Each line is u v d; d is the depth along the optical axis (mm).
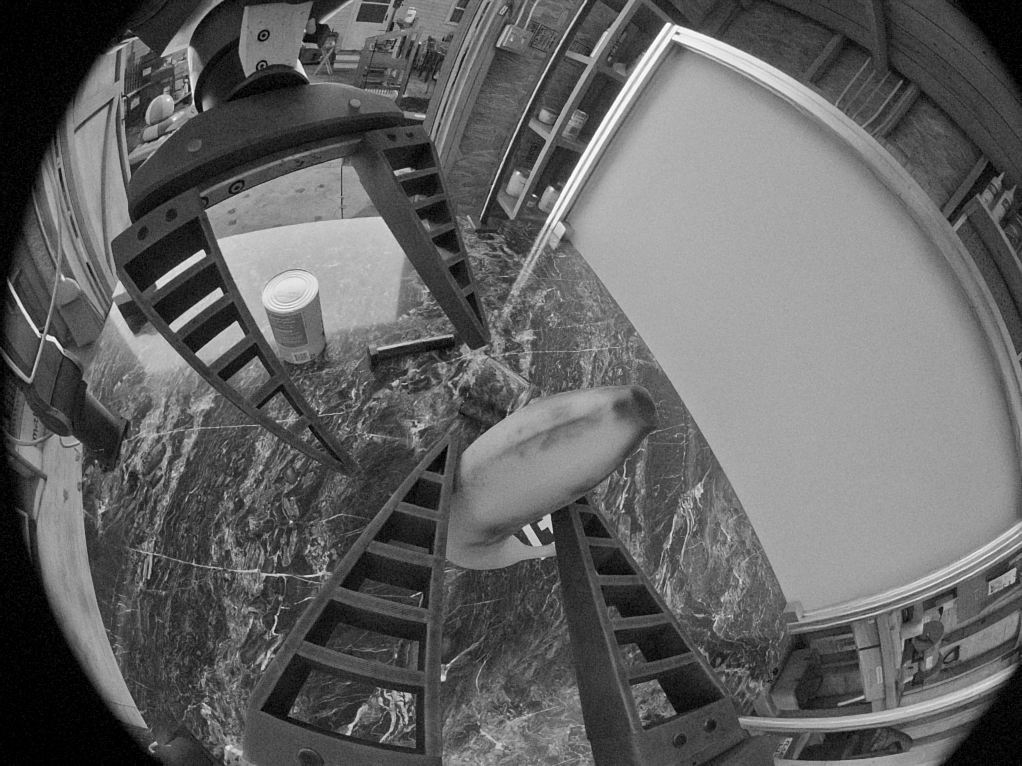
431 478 89
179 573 130
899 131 450
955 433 200
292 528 246
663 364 683
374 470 329
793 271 419
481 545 120
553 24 786
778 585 490
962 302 173
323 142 84
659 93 497
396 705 186
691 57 404
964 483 174
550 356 555
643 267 669
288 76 55
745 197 449
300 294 290
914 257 234
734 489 582
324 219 1442
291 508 256
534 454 81
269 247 400
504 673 256
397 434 366
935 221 172
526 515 92
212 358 273
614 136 610
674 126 505
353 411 353
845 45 413
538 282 658
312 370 350
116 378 149
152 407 187
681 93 461
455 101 938
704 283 564
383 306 455
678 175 539
